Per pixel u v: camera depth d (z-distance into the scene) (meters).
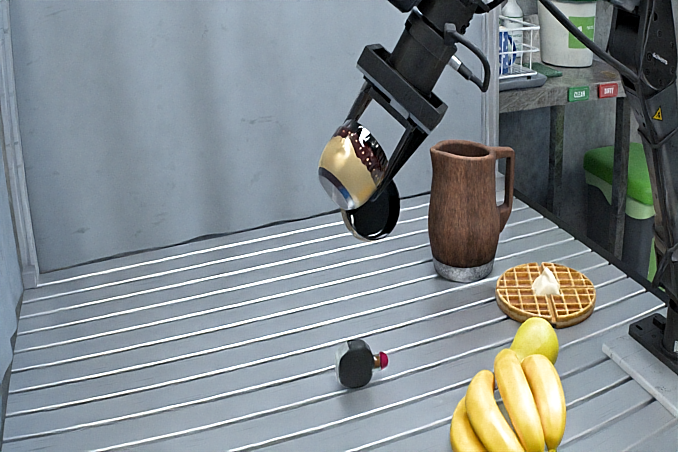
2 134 1.713
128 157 1.303
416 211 1.459
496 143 1.541
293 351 1.020
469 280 1.172
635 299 1.076
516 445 0.714
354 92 1.441
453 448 0.774
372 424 0.862
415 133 0.785
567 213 2.480
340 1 1.379
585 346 0.973
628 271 1.171
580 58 1.973
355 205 0.708
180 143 1.341
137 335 1.074
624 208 2.015
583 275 1.125
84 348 1.041
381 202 0.785
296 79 1.383
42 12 1.175
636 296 1.098
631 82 0.793
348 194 0.696
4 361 0.978
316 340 1.043
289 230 1.407
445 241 1.156
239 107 1.358
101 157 1.290
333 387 0.936
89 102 1.254
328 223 1.428
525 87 1.749
